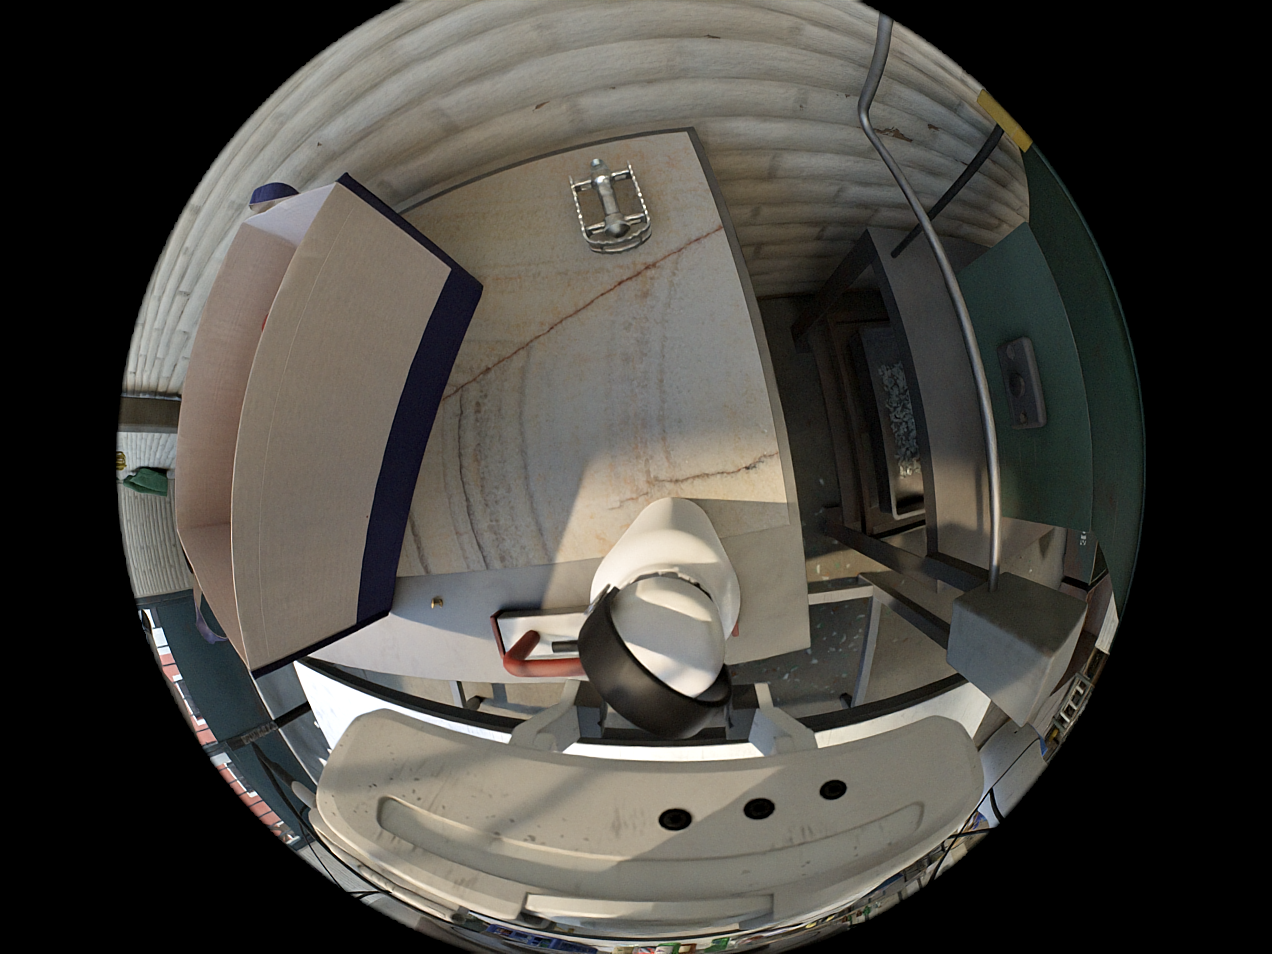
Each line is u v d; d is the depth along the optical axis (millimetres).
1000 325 388
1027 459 380
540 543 400
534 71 264
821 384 996
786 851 55
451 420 411
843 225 704
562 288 398
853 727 405
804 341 1115
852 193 566
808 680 1116
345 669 1316
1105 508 139
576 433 396
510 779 84
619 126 405
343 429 284
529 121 357
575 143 426
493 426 405
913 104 236
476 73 241
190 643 759
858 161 460
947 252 505
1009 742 172
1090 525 192
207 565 226
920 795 54
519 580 404
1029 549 998
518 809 73
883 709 418
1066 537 945
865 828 53
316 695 504
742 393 379
